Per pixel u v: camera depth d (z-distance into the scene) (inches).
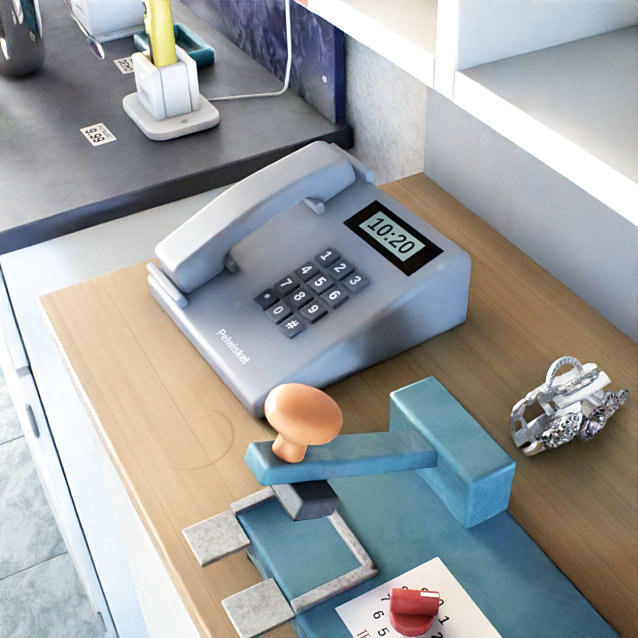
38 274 38.22
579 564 22.08
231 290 28.91
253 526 21.86
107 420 26.37
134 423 26.25
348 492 22.59
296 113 42.56
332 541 21.46
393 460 20.62
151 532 23.55
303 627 19.82
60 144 40.99
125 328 29.56
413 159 37.76
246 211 28.90
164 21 39.29
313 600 20.00
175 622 31.56
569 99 13.11
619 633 20.54
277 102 43.50
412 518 21.91
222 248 28.90
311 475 19.42
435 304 27.74
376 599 20.18
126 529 35.76
